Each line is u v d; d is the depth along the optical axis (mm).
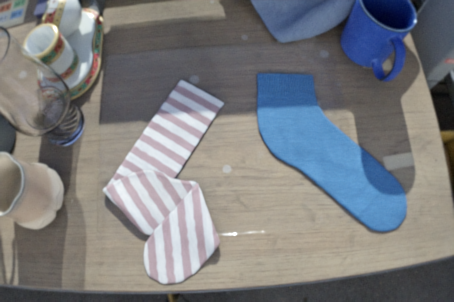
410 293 1083
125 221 389
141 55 450
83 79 428
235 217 389
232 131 418
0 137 416
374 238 379
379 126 418
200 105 425
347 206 387
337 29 460
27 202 321
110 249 380
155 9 473
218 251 379
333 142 409
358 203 387
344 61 444
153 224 383
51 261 376
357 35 394
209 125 420
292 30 439
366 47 397
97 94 436
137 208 383
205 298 1103
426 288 1084
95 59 439
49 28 374
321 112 420
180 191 395
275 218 388
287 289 1107
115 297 1105
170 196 392
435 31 393
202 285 369
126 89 436
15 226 388
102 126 422
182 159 406
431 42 409
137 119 424
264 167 405
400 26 395
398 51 355
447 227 378
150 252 377
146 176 398
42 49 403
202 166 406
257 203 393
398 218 381
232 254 378
